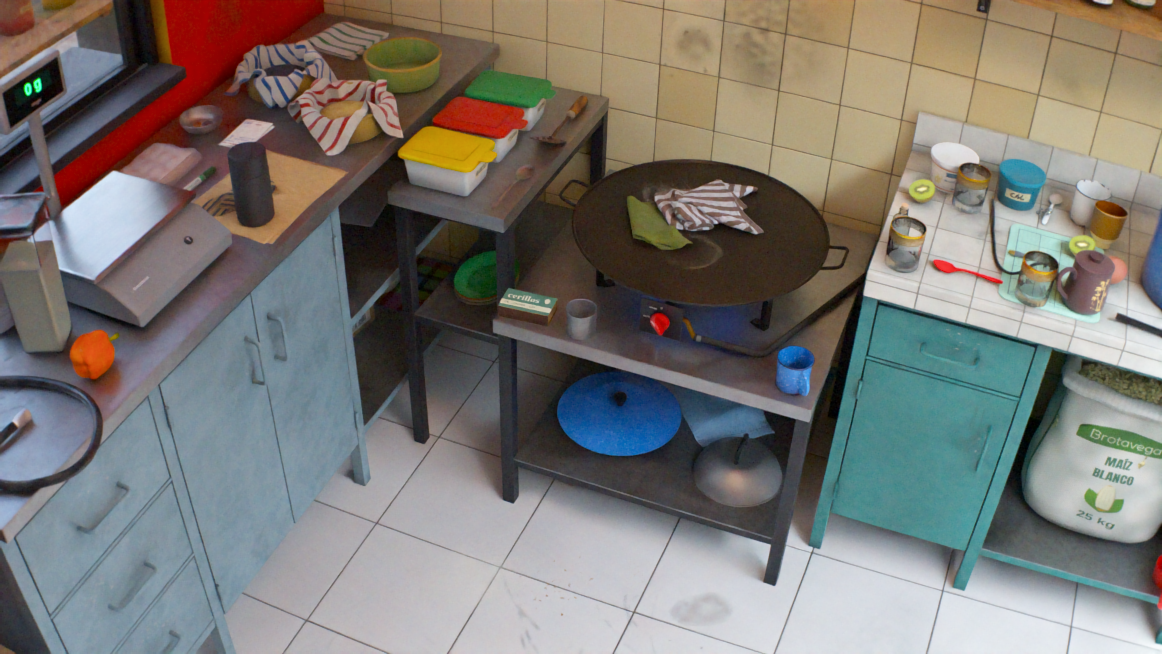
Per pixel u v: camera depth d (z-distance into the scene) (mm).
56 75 2124
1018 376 2426
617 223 2706
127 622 2172
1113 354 2271
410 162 2658
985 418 2521
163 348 2084
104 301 2107
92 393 1984
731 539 2973
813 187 2990
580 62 3035
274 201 2459
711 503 2849
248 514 2529
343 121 2588
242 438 2429
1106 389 2521
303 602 2770
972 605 2811
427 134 2707
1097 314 2308
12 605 1941
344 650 2668
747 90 2901
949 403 2537
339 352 2750
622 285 2528
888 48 2688
